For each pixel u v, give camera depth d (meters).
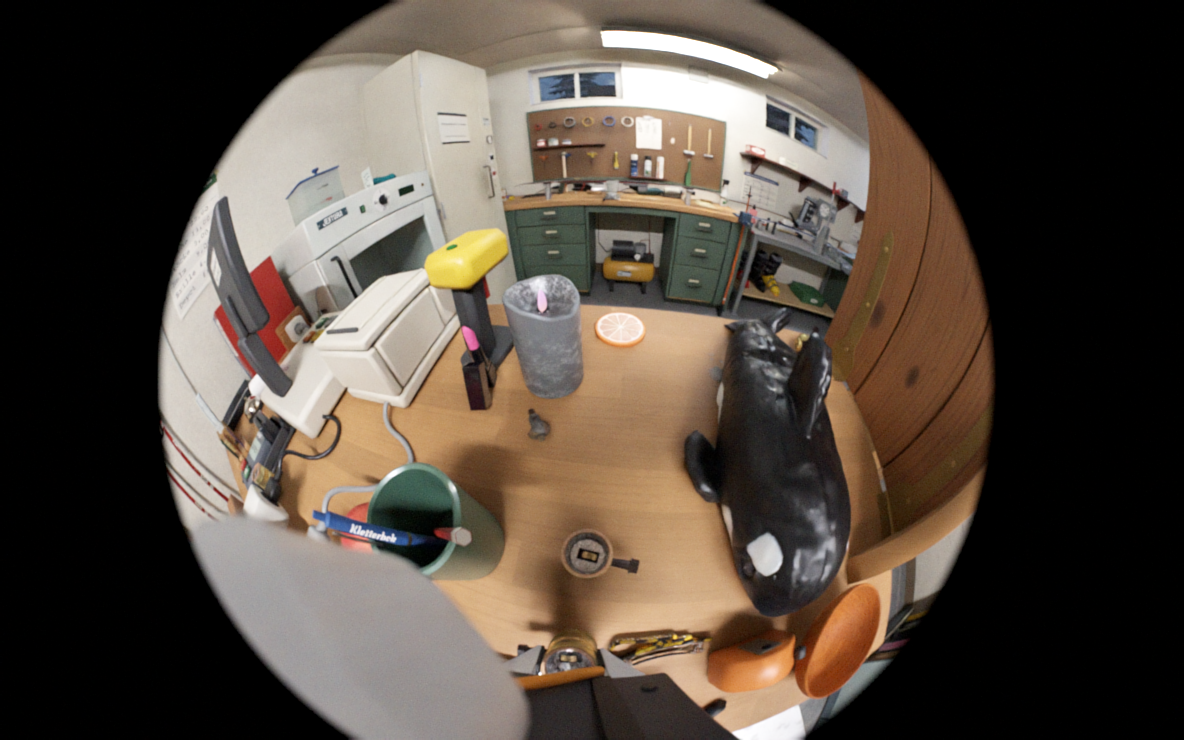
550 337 0.232
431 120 0.634
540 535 0.199
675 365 0.325
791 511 0.121
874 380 0.204
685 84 0.975
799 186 1.311
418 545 0.134
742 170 1.456
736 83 0.790
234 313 0.119
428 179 0.776
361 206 0.506
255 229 0.262
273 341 0.410
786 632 0.085
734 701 0.062
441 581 0.165
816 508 0.108
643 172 1.713
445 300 0.348
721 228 1.502
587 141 1.567
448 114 0.706
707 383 0.302
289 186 0.335
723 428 0.212
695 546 0.181
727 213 1.432
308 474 0.221
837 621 0.072
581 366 0.295
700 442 0.225
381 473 0.235
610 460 0.245
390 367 0.256
